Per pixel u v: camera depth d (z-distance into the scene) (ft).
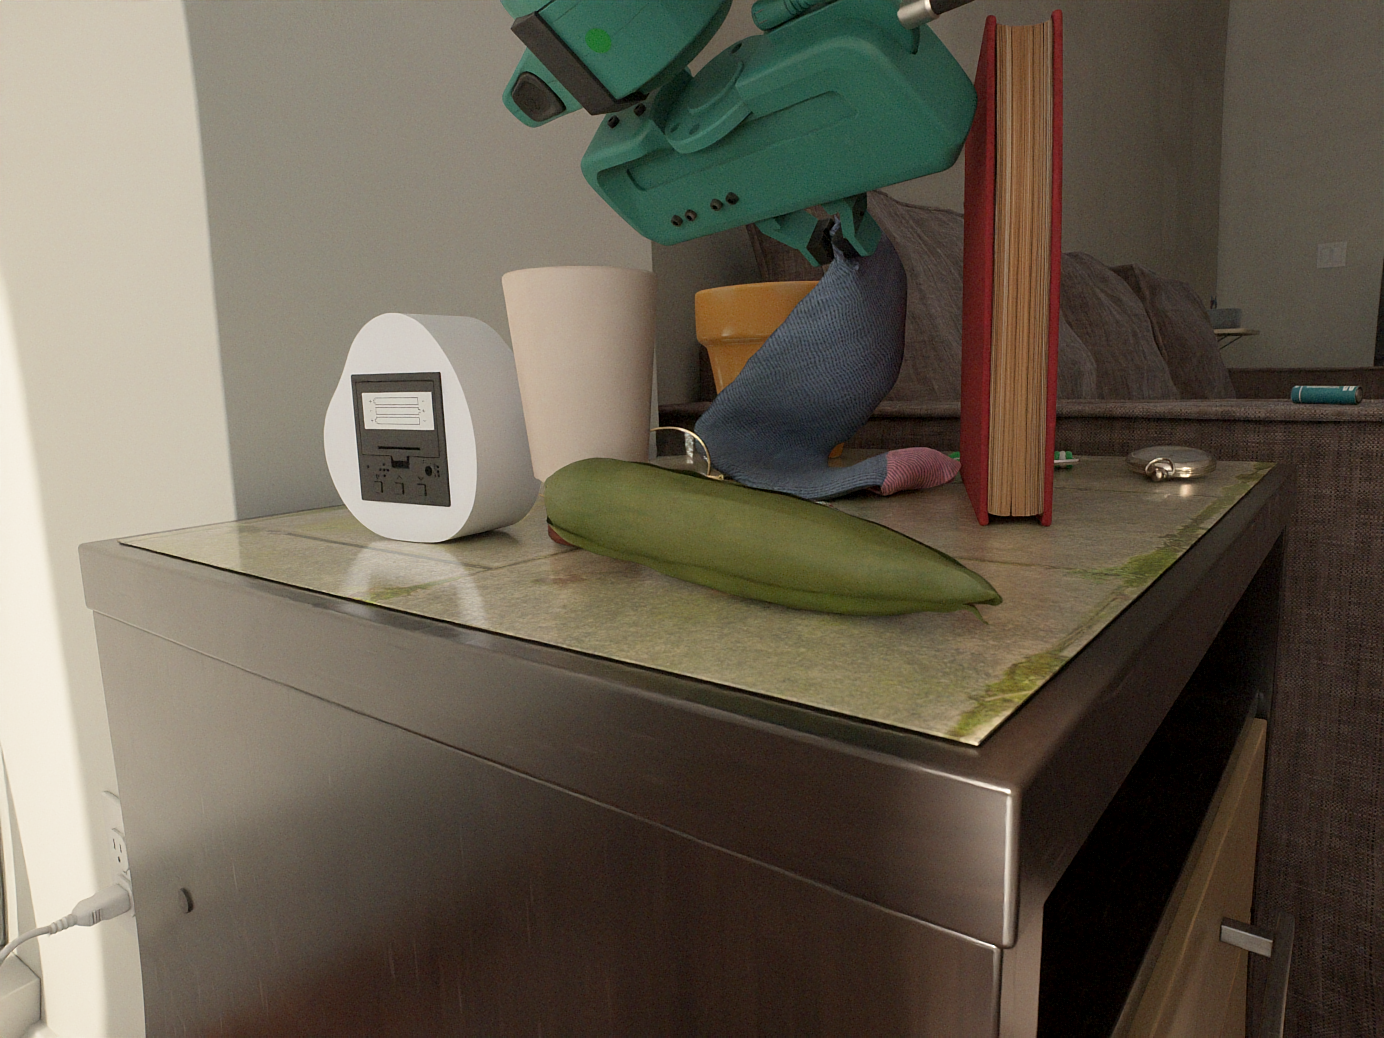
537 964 0.806
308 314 1.751
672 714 0.653
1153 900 1.209
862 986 0.592
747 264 4.283
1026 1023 0.586
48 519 2.333
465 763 0.829
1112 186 9.338
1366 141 13.543
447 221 1.988
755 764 0.612
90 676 2.305
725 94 1.288
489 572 1.069
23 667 2.653
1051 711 0.609
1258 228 14.511
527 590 0.974
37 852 2.810
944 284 4.004
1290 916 1.550
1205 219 13.815
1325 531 2.154
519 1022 0.838
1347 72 13.585
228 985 1.268
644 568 1.065
